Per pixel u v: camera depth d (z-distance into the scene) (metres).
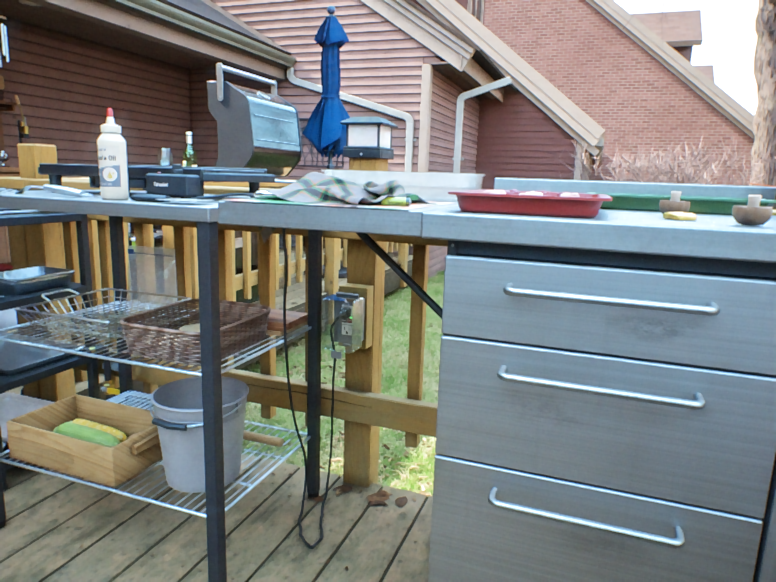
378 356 1.733
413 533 1.545
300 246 4.152
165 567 1.380
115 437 1.497
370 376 1.695
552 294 0.765
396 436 2.912
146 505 1.634
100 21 4.660
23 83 5.597
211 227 1.108
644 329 0.771
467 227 0.820
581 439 0.827
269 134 3.467
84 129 6.289
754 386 0.737
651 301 0.727
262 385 1.788
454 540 0.927
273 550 1.459
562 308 0.804
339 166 7.222
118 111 6.709
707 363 0.752
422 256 1.573
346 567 1.398
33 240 2.073
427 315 5.448
